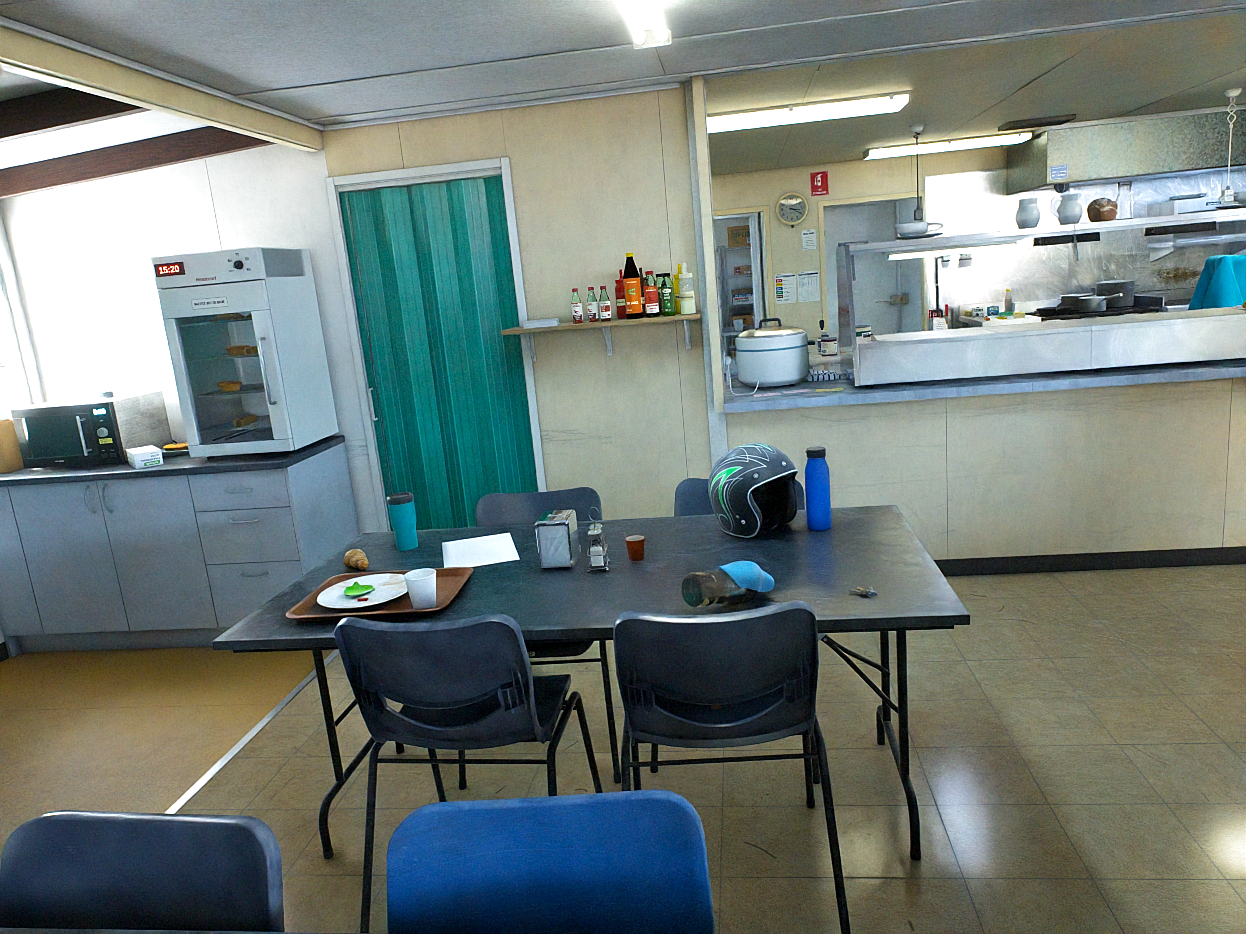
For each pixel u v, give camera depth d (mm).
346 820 2615
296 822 2629
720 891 2173
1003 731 2766
